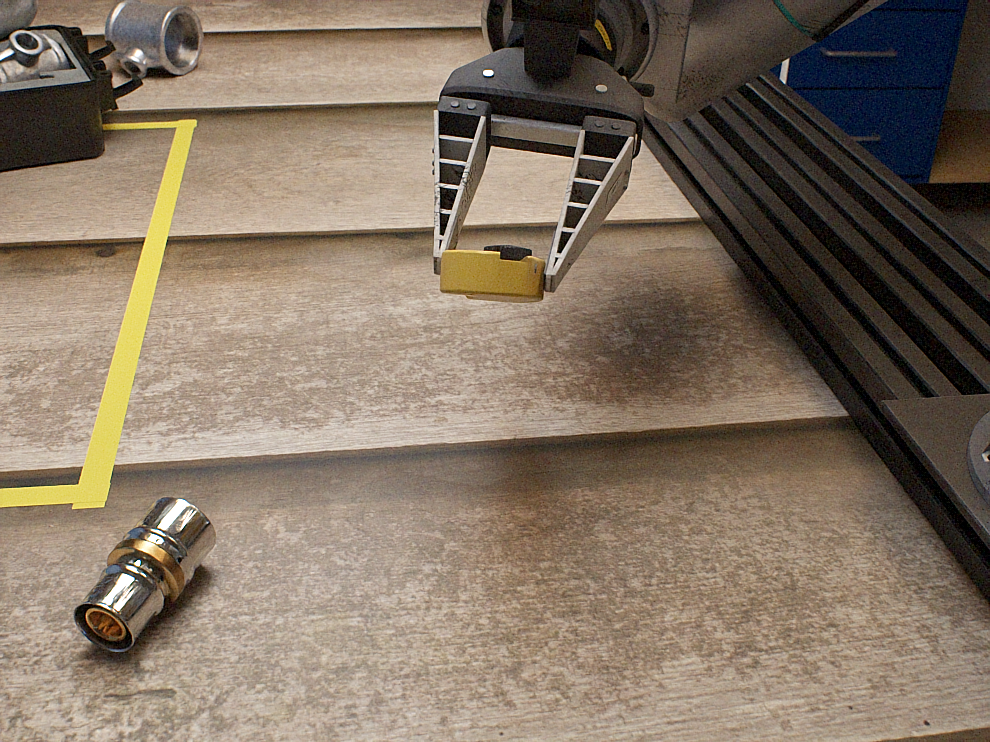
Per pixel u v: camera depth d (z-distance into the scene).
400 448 0.623
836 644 0.500
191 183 0.948
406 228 0.878
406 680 0.477
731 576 0.538
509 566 0.541
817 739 0.453
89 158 0.995
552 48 0.554
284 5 1.497
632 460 0.619
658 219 0.905
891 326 0.674
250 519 0.567
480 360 0.707
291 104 1.135
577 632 0.504
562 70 0.559
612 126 0.537
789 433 0.645
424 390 0.675
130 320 0.740
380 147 1.033
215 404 0.657
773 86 1.096
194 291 0.779
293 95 1.161
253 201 0.918
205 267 0.811
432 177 0.972
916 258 0.758
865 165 0.915
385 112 1.119
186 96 1.152
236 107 1.124
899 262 0.755
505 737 0.451
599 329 0.746
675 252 0.852
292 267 0.814
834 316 0.683
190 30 1.224
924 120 2.922
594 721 0.460
